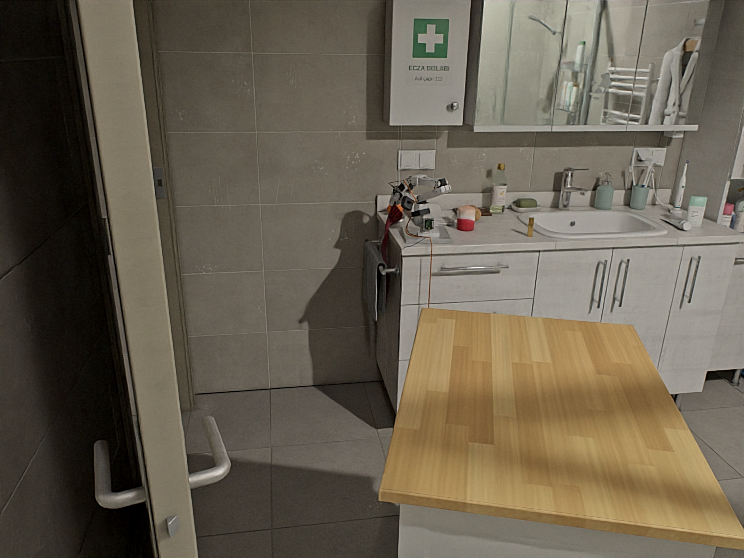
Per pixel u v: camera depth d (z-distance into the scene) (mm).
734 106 2428
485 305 2307
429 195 2177
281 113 2409
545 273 2300
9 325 905
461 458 942
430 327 1381
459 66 2319
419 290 2238
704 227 2455
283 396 2794
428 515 898
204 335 2703
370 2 2315
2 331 881
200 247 2553
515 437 995
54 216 1113
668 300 2439
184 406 2656
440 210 2573
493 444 976
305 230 2601
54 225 1111
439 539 915
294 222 2580
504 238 2268
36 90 1055
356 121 2469
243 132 2413
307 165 2501
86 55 484
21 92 990
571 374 1191
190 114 2354
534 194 2697
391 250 2377
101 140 509
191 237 2531
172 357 602
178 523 669
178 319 2505
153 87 2169
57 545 1055
